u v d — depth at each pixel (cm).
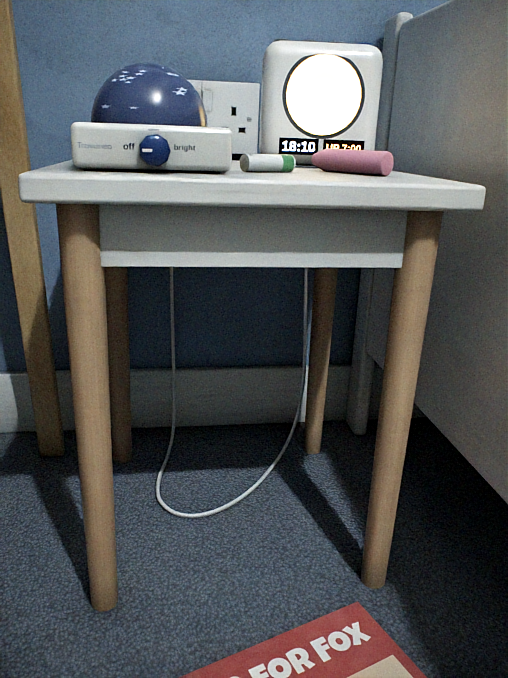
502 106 47.6
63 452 77.9
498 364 48.8
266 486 73.6
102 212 41.9
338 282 85.1
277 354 87.5
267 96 56.3
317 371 77.1
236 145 73.2
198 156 42.4
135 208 42.1
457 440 55.9
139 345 83.8
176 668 47.8
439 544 64.0
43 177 38.0
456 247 55.6
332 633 50.9
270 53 55.0
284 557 61.2
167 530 64.7
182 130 41.6
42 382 72.0
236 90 71.1
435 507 70.5
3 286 78.2
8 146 58.3
